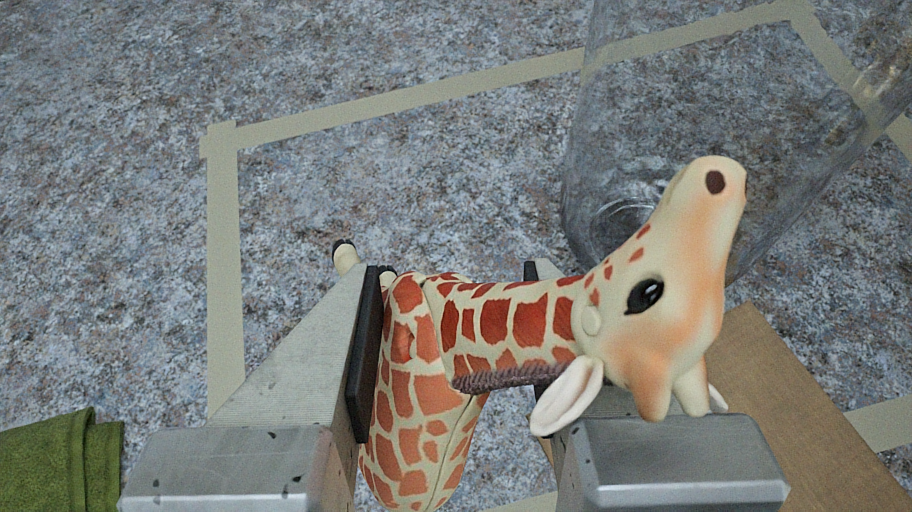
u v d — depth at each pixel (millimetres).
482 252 481
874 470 373
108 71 628
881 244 461
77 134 581
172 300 476
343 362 83
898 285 442
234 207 521
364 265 105
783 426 391
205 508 62
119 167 555
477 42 613
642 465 64
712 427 67
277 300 470
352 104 577
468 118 558
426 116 563
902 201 480
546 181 514
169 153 560
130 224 519
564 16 625
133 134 576
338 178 531
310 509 62
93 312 475
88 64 636
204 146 561
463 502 383
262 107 584
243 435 68
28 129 590
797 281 449
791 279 450
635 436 67
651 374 52
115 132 579
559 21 622
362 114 570
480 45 610
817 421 391
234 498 62
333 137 557
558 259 473
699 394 54
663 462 64
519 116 555
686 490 62
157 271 491
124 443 418
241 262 491
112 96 607
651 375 52
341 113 572
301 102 584
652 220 54
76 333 466
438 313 98
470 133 548
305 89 593
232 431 69
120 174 550
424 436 102
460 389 93
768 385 406
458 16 636
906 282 443
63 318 474
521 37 613
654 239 52
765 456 64
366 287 101
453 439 103
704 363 55
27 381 447
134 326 466
